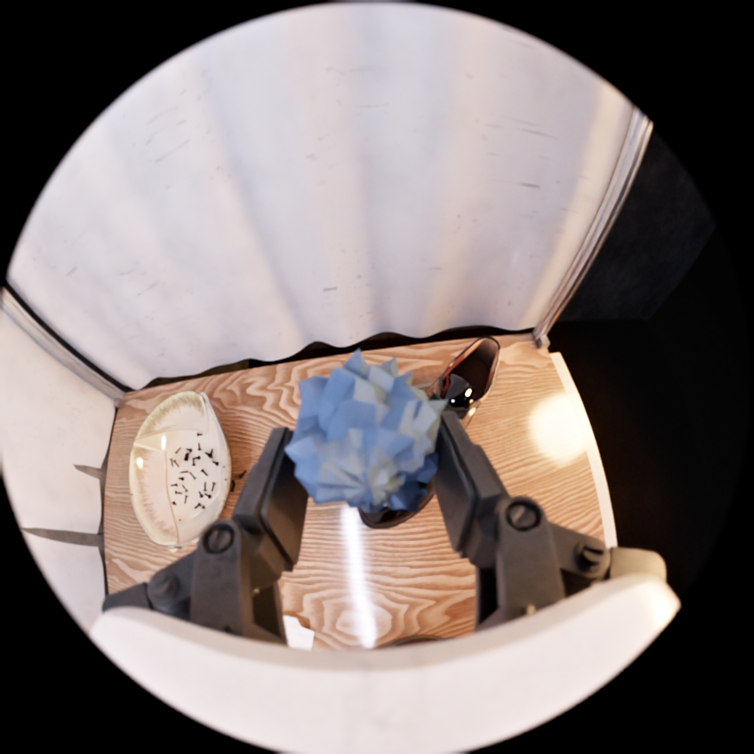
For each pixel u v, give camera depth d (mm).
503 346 431
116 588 229
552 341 1282
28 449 162
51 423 226
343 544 303
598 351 1233
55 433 235
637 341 1252
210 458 359
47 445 213
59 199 85
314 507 328
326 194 216
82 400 321
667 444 890
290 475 76
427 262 305
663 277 917
